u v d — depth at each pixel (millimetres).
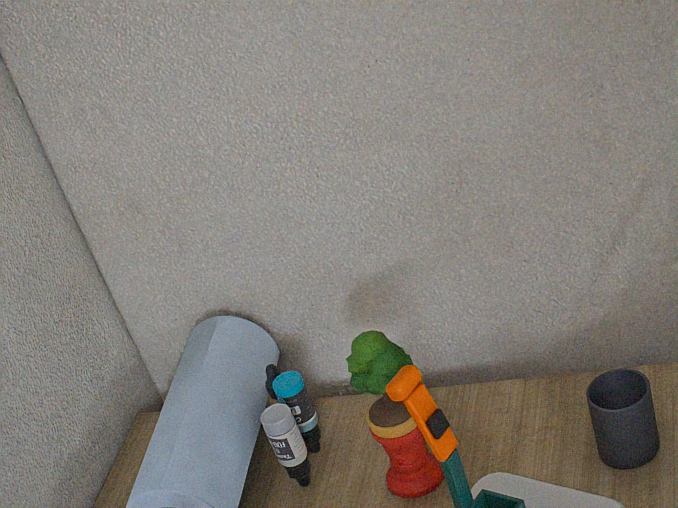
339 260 1026
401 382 710
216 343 1023
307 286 1050
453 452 735
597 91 886
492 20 870
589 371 976
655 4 835
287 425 917
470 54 890
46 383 986
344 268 1030
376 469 953
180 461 902
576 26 859
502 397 981
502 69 892
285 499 954
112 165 1017
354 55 911
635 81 874
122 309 1111
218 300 1080
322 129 955
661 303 984
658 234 946
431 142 941
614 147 910
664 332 1001
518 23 867
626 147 908
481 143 932
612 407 890
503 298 1014
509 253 987
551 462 900
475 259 997
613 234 955
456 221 979
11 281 957
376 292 1038
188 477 890
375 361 852
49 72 975
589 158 920
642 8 840
